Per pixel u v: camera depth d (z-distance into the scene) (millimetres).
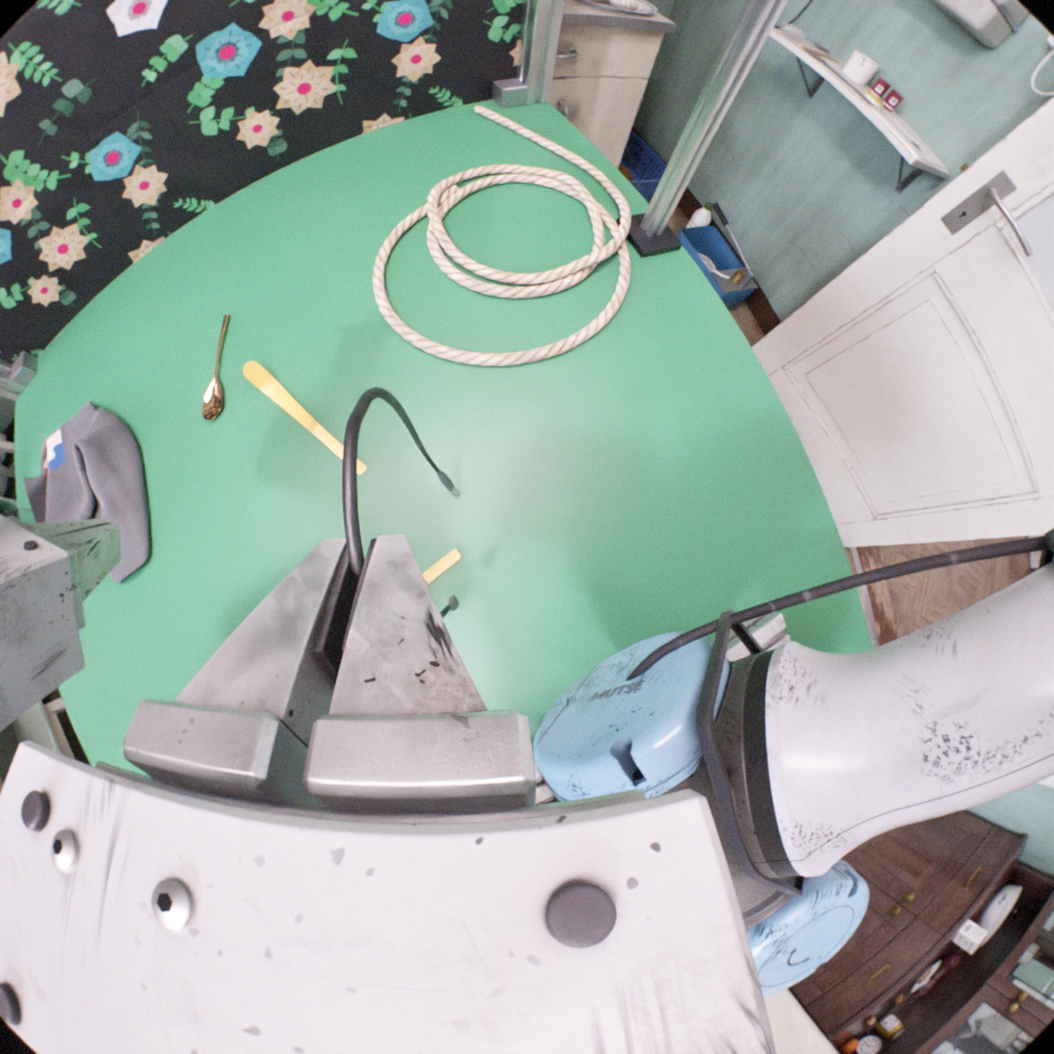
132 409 327
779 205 885
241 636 63
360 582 79
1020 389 396
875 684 87
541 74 354
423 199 374
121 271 331
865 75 320
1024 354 352
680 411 376
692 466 373
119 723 297
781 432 386
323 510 341
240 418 340
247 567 330
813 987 524
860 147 521
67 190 163
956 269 397
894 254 502
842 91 353
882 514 979
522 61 333
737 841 89
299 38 190
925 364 599
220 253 349
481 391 361
